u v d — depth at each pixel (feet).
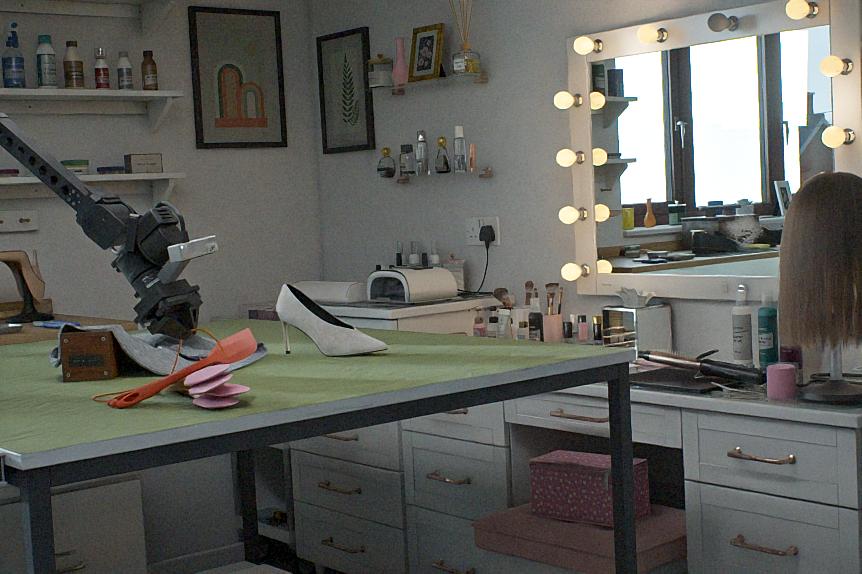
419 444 11.221
